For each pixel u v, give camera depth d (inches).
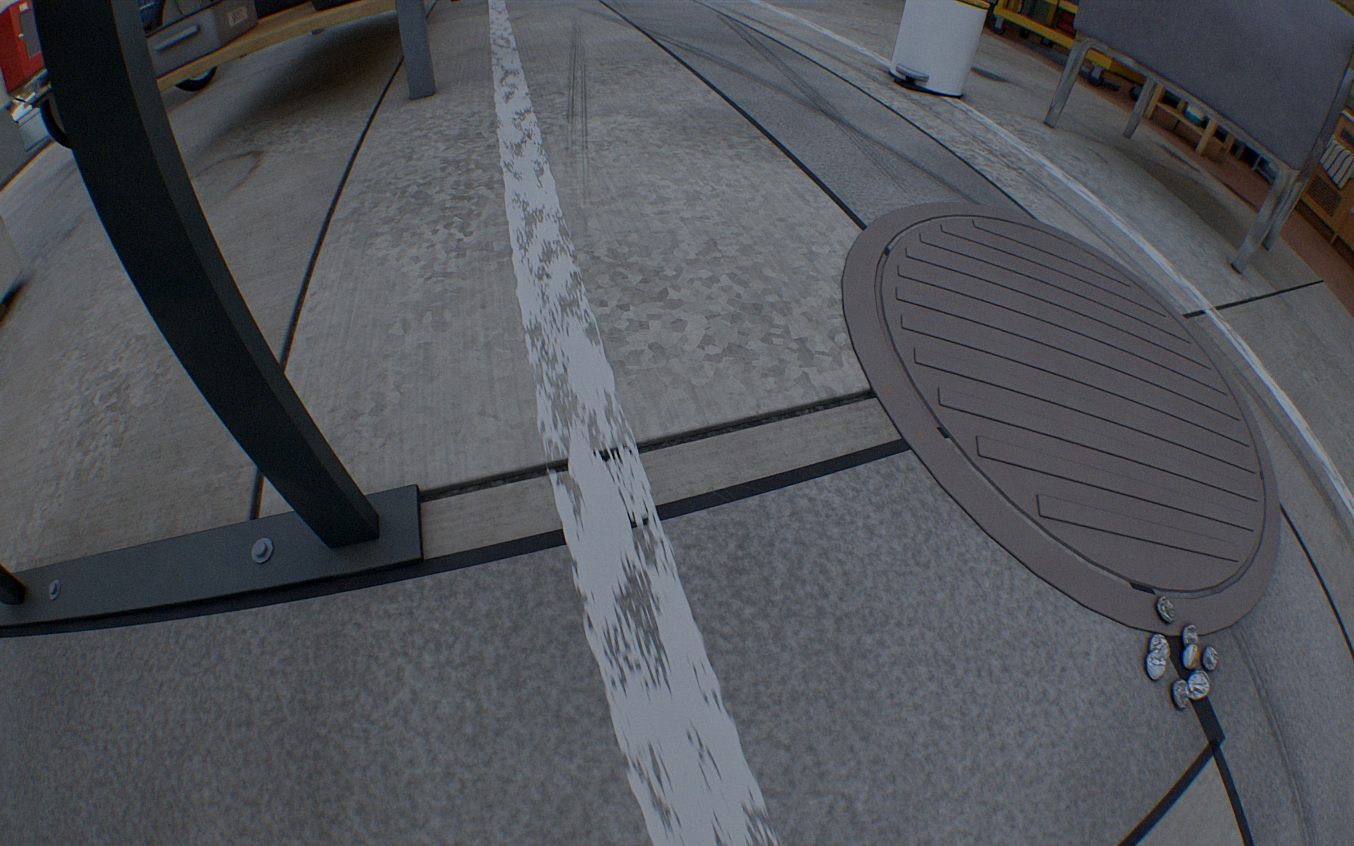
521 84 35.68
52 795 5.11
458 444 15.15
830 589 13.23
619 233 22.48
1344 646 10.72
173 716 8.59
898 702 11.39
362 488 13.88
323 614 11.42
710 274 21.02
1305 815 6.78
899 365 18.61
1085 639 12.33
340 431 15.02
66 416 13.69
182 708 8.82
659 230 22.82
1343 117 50.83
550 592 12.65
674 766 10.28
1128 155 46.77
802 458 15.78
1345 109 48.68
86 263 21.25
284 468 9.61
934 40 39.79
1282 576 13.33
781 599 12.99
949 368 18.51
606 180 25.58
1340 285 46.26
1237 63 23.13
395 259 20.70
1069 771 9.97
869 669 11.92
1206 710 10.44
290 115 34.44
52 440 12.80
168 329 6.21
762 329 19.19
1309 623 11.79
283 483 9.91
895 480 15.48
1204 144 64.41
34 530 10.21
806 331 19.33
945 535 14.39
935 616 12.83
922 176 29.67
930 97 42.97
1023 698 11.35
